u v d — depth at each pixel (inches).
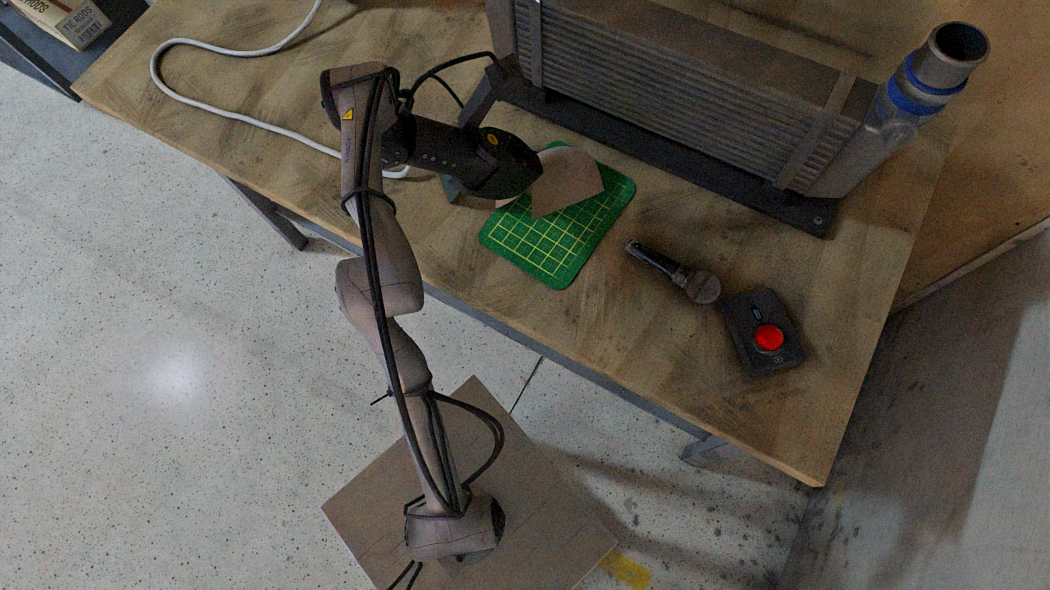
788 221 35.61
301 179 38.89
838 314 33.76
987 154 41.46
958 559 35.91
